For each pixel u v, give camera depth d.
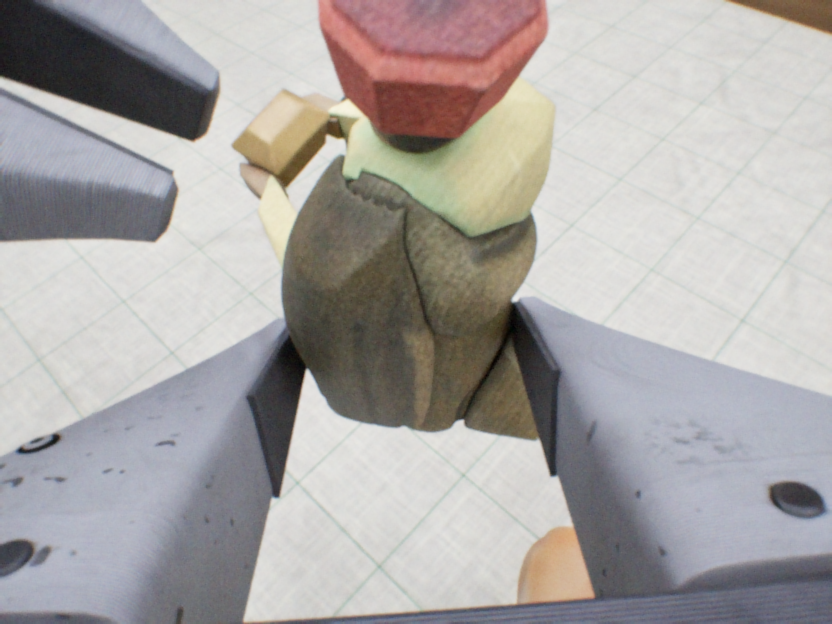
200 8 0.671
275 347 0.105
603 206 0.438
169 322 0.400
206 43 0.621
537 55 0.565
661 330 0.370
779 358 0.352
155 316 0.404
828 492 0.052
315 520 0.313
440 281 0.066
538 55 0.565
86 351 0.390
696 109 0.500
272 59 0.592
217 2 0.677
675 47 0.559
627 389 0.074
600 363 0.083
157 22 0.078
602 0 0.621
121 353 0.387
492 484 0.319
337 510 0.316
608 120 0.498
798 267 0.392
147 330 0.397
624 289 0.391
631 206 0.436
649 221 0.426
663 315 0.377
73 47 0.075
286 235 0.083
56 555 0.054
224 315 0.400
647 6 0.609
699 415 0.066
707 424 0.064
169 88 0.080
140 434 0.074
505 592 0.286
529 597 0.178
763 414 0.065
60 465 0.068
